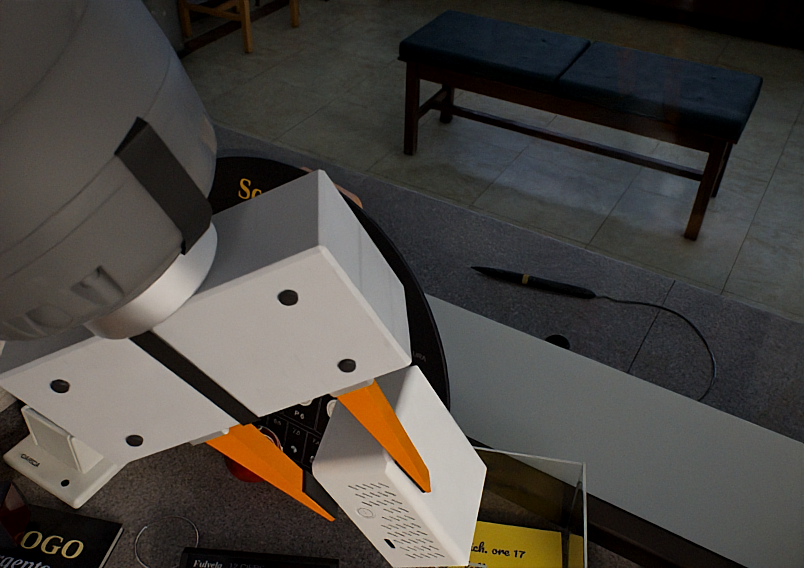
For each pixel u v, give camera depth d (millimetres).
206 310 248
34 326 214
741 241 2671
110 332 245
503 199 2855
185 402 283
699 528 585
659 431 556
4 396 691
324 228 239
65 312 204
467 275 886
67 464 661
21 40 136
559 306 847
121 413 285
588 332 815
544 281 863
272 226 250
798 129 3311
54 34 143
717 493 558
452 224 965
